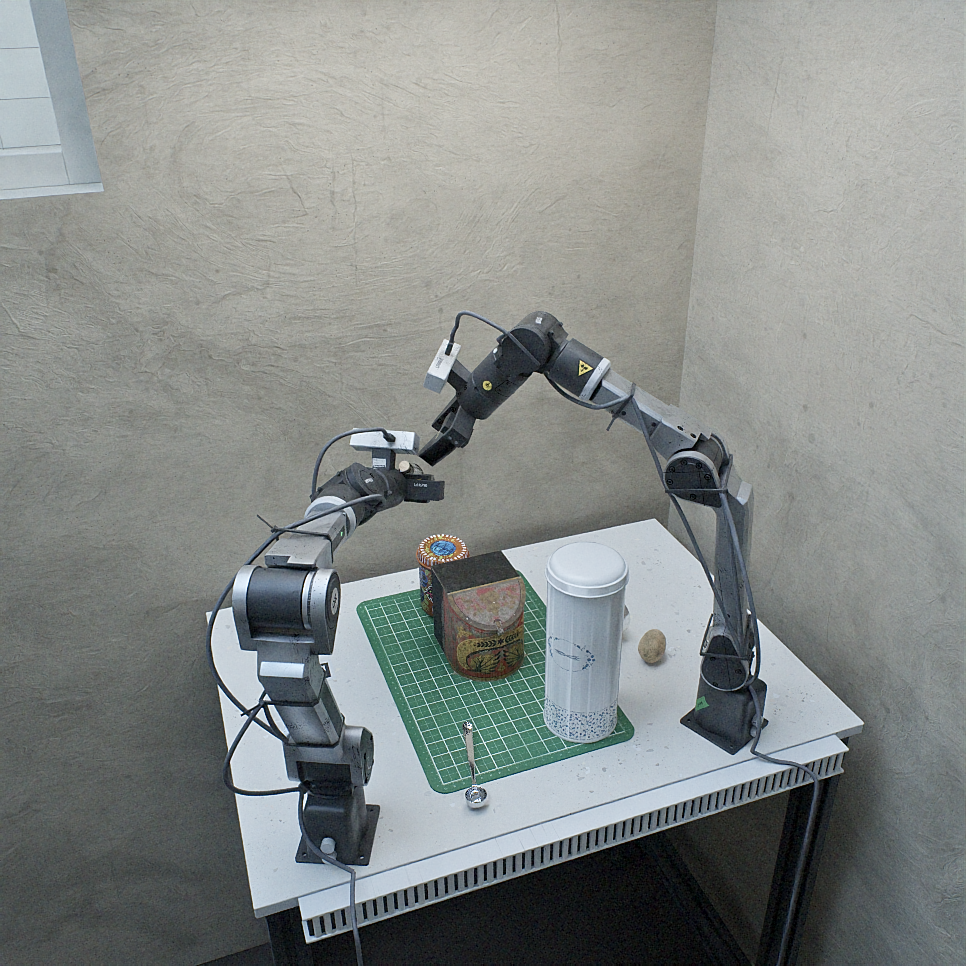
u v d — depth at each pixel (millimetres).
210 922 1937
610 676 1235
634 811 1178
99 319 1322
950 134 1060
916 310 1154
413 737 1291
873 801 1405
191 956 1963
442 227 1433
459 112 1363
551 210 1482
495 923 2059
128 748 1670
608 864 2190
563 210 1489
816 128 1265
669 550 1702
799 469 1433
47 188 1271
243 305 1383
